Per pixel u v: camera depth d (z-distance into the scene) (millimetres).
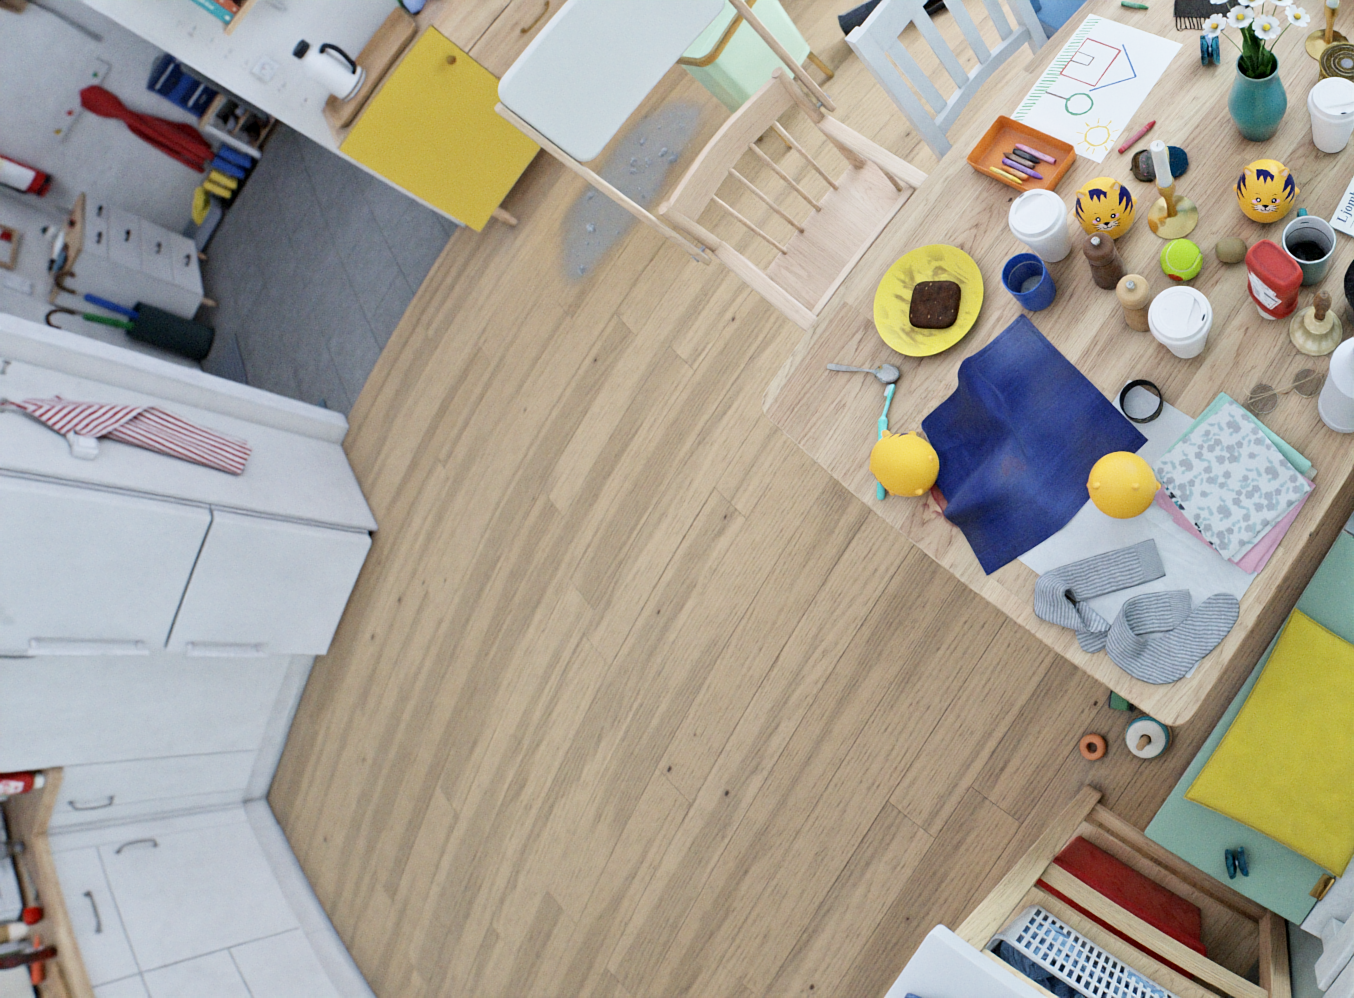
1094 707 1673
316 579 1494
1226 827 1198
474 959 1334
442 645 1653
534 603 1712
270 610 1324
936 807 1594
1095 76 1303
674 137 2182
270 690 1377
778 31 1897
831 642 1710
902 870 1542
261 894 1099
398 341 1984
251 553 1235
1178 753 1641
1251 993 1062
